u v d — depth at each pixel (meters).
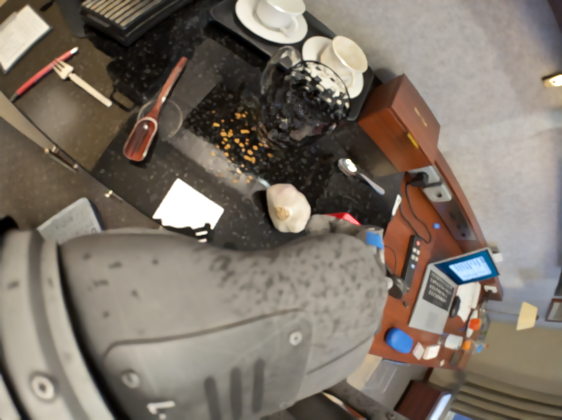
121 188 0.252
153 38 0.267
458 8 0.234
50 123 0.198
